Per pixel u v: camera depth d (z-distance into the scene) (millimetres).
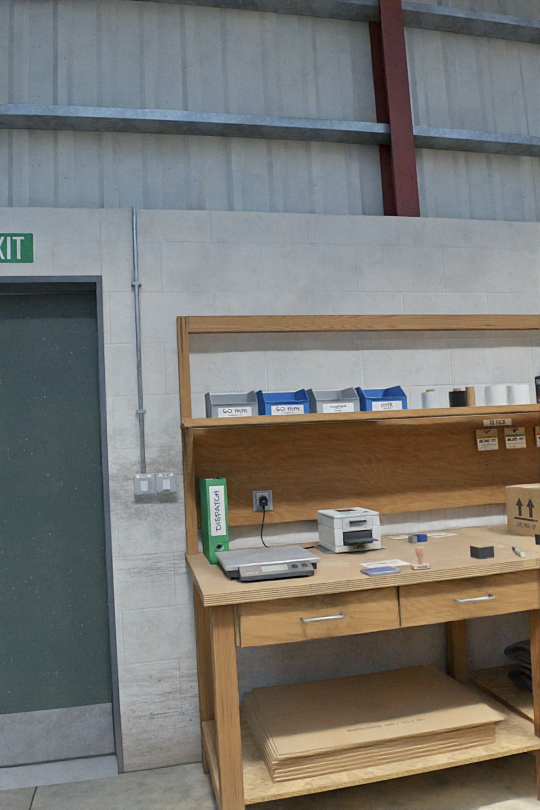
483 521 2955
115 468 2615
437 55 3319
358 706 2295
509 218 3334
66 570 2689
